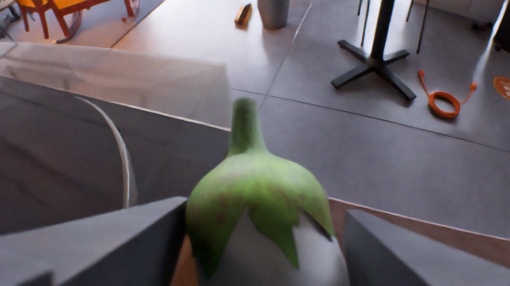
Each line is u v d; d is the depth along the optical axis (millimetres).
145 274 66
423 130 1363
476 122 1359
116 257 52
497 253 206
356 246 86
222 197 82
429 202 1120
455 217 1058
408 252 58
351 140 1369
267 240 78
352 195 1188
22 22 3007
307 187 87
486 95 1479
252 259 77
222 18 2239
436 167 1221
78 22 2485
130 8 2258
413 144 1316
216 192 84
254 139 102
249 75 1740
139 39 2180
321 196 90
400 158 1275
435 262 52
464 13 2051
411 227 237
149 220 73
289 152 1359
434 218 1071
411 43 1845
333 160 1308
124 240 56
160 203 93
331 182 1238
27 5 2416
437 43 1834
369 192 1187
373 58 1582
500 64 1657
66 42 2344
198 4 2464
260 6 1929
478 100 1458
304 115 1497
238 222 79
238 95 1636
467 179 1159
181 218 97
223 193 83
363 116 1457
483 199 1084
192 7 2437
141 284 64
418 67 1675
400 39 1881
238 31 2082
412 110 1454
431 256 55
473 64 1668
